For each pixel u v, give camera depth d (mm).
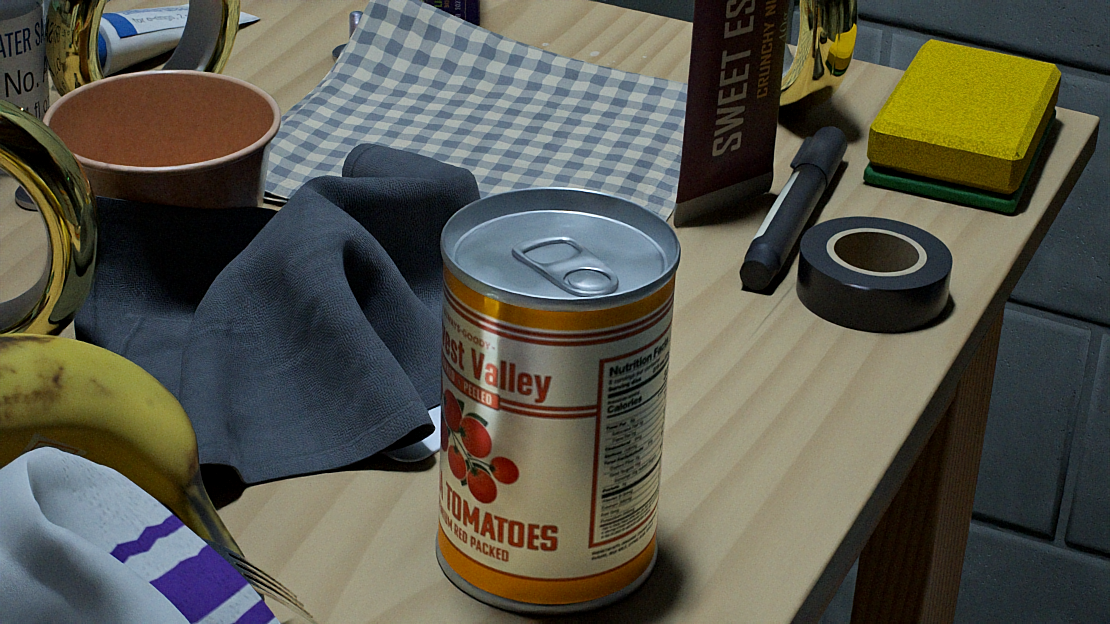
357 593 674
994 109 957
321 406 746
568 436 638
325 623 659
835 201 935
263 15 1095
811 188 912
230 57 1045
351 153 876
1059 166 980
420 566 688
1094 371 1694
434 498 722
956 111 952
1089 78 1595
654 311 634
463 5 1038
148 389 651
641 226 669
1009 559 1797
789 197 899
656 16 1118
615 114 993
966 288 871
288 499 717
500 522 656
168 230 804
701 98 878
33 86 911
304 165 930
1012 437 1748
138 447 645
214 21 964
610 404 637
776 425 772
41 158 735
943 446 1024
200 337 755
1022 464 1754
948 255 853
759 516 722
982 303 860
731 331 831
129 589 519
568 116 988
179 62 971
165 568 567
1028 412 1732
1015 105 962
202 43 968
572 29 1096
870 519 747
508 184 924
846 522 721
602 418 638
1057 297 1679
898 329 835
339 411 742
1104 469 1722
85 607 519
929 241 863
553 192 678
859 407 786
